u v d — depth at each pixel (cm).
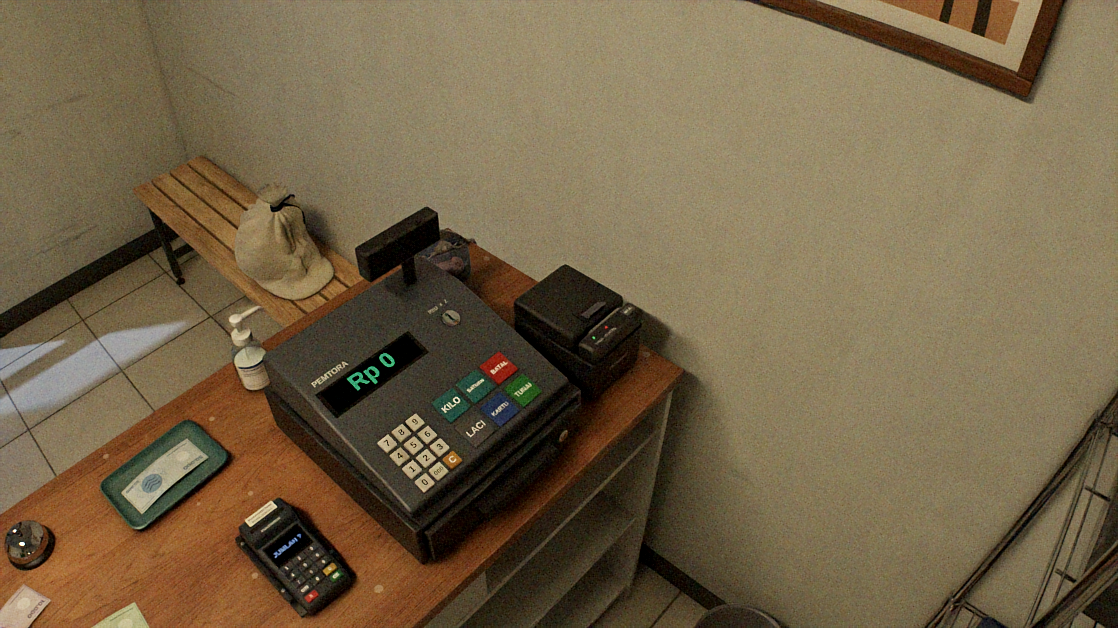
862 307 117.7
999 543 117.5
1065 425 101.3
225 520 114.8
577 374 131.2
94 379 260.1
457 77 157.8
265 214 213.5
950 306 106.3
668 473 180.2
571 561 166.3
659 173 133.3
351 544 112.6
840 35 97.2
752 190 121.2
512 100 149.8
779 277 126.6
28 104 244.6
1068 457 100.8
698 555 190.1
